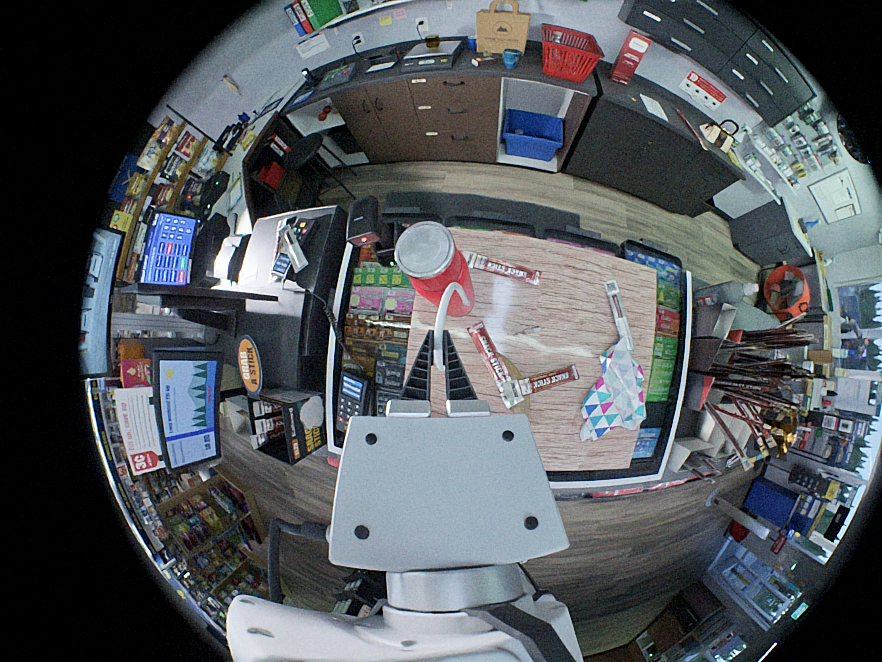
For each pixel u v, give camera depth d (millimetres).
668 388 633
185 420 234
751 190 1031
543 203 1573
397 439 101
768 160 542
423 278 240
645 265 616
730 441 399
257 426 400
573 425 572
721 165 783
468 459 100
